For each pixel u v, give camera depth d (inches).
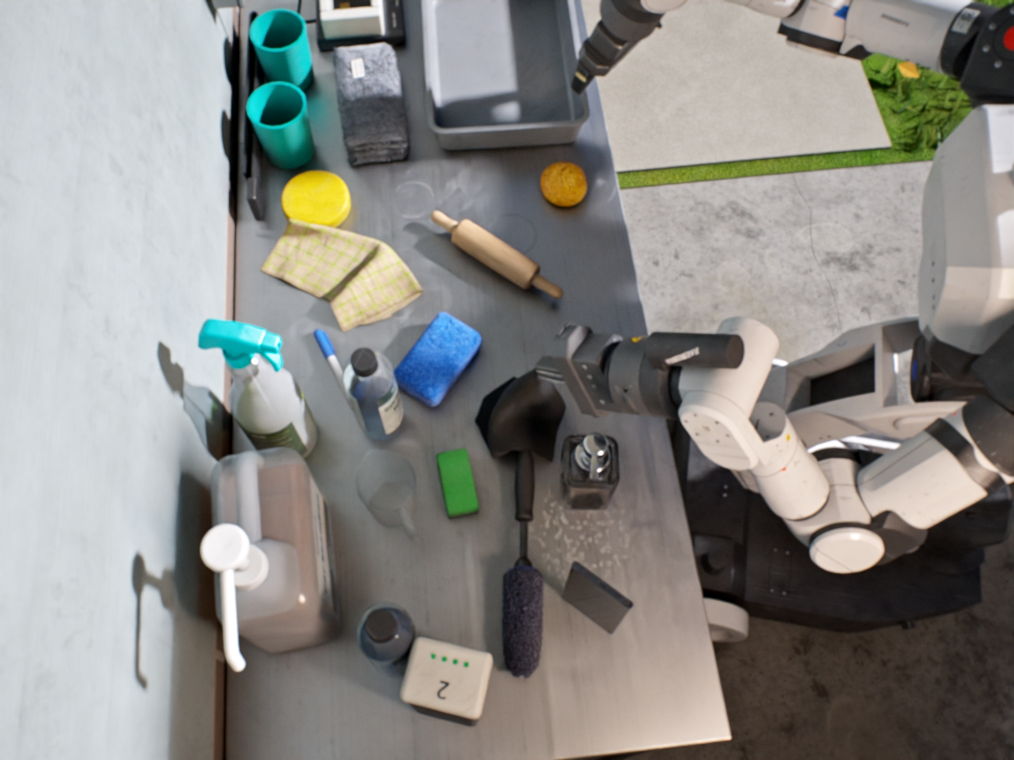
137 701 32.15
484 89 57.62
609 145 55.80
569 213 53.64
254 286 51.59
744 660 75.14
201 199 47.72
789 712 73.38
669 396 36.37
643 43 104.21
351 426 47.85
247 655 42.88
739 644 75.69
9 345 25.25
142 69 39.25
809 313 89.19
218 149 51.94
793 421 56.08
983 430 35.12
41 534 26.46
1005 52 39.97
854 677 74.50
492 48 59.10
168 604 35.95
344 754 41.00
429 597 43.98
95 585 29.33
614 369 37.82
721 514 72.72
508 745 41.12
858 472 40.73
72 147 30.67
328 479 46.59
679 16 105.99
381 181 54.72
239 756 40.99
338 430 47.76
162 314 39.13
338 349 49.83
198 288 45.45
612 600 37.97
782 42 104.18
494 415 45.52
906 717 73.11
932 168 41.68
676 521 45.54
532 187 54.47
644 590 44.05
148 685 33.21
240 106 57.27
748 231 93.41
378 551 44.96
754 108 99.99
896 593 70.80
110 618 30.07
